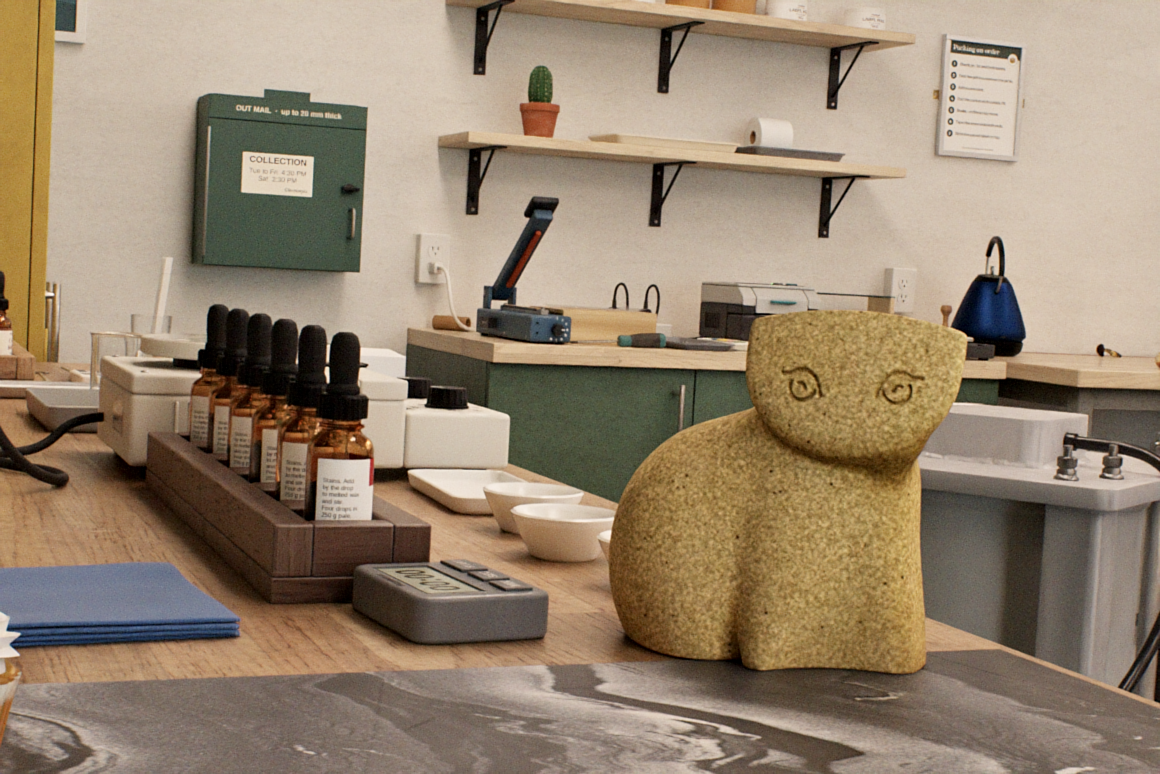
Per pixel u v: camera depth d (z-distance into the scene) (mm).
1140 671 1975
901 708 646
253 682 631
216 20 3767
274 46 3818
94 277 3716
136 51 3710
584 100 4097
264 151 3693
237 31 3785
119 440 1188
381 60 3909
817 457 694
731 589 707
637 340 3565
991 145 4512
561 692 641
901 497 697
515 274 3698
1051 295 4634
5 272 2274
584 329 3599
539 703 623
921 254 4474
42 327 2297
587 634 749
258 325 982
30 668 636
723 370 3641
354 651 693
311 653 685
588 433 3539
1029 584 2040
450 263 4008
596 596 837
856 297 4413
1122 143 4679
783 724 613
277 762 534
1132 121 4685
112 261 3728
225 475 931
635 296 4187
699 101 4207
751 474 709
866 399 684
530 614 730
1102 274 4690
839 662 705
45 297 2535
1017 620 2044
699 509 714
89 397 1586
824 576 695
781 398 697
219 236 3672
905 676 699
